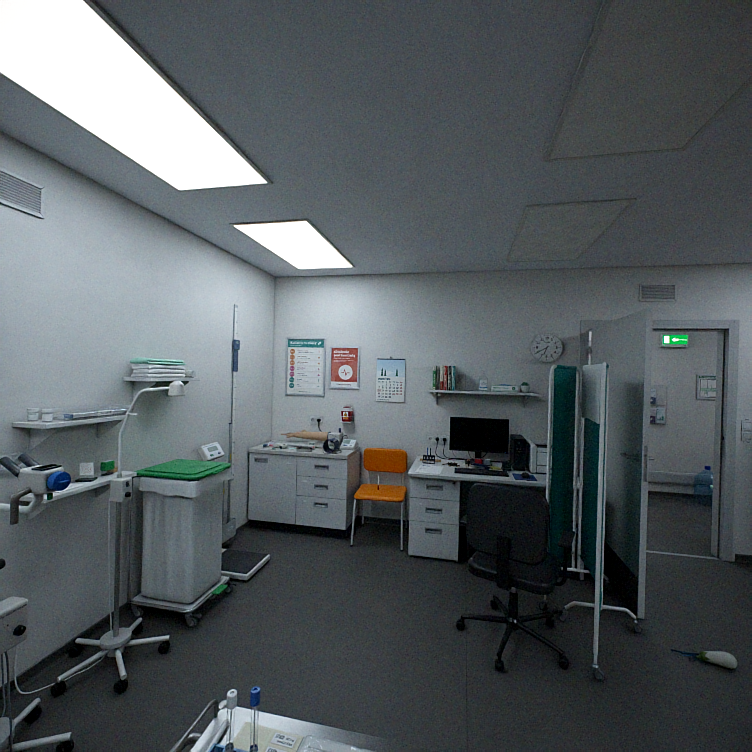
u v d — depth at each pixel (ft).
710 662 7.147
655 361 17.571
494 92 4.759
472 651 7.336
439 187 7.190
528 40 4.015
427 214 8.406
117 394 7.878
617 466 9.750
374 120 5.340
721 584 10.003
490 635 7.804
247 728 2.550
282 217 8.765
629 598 8.866
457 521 10.783
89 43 4.147
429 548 10.941
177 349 9.496
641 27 3.801
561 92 4.732
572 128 5.356
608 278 11.991
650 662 7.165
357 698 6.209
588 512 9.005
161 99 4.980
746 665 7.149
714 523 11.674
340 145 5.944
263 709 5.964
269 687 6.382
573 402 9.508
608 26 3.799
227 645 7.334
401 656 7.160
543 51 4.146
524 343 12.494
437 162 6.350
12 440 6.057
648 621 8.386
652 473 17.533
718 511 11.518
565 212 8.059
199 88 4.816
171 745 5.356
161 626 7.829
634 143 5.660
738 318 11.290
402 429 13.303
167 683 6.412
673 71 4.330
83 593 7.271
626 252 10.572
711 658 7.124
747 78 4.403
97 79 4.662
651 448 17.605
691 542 12.582
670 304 11.646
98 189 7.359
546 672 6.858
